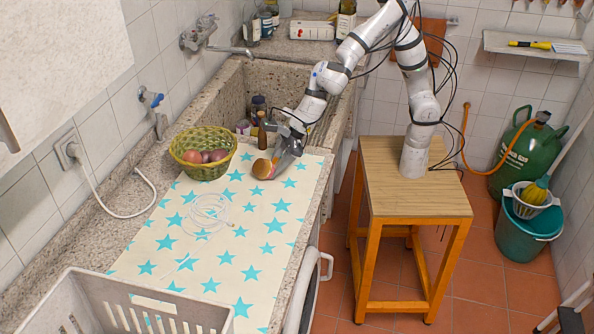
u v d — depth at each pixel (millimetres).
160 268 1130
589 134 2128
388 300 2104
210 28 1692
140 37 1367
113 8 710
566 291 2077
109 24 707
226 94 1925
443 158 1782
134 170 1389
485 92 2493
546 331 1990
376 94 2674
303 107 1277
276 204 1307
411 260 2285
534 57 2307
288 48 2095
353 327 1997
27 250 1068
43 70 593
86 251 1171
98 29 684
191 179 1388
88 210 1241
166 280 1103
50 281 1099
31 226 1067
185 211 1283
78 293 896
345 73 1227
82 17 646
